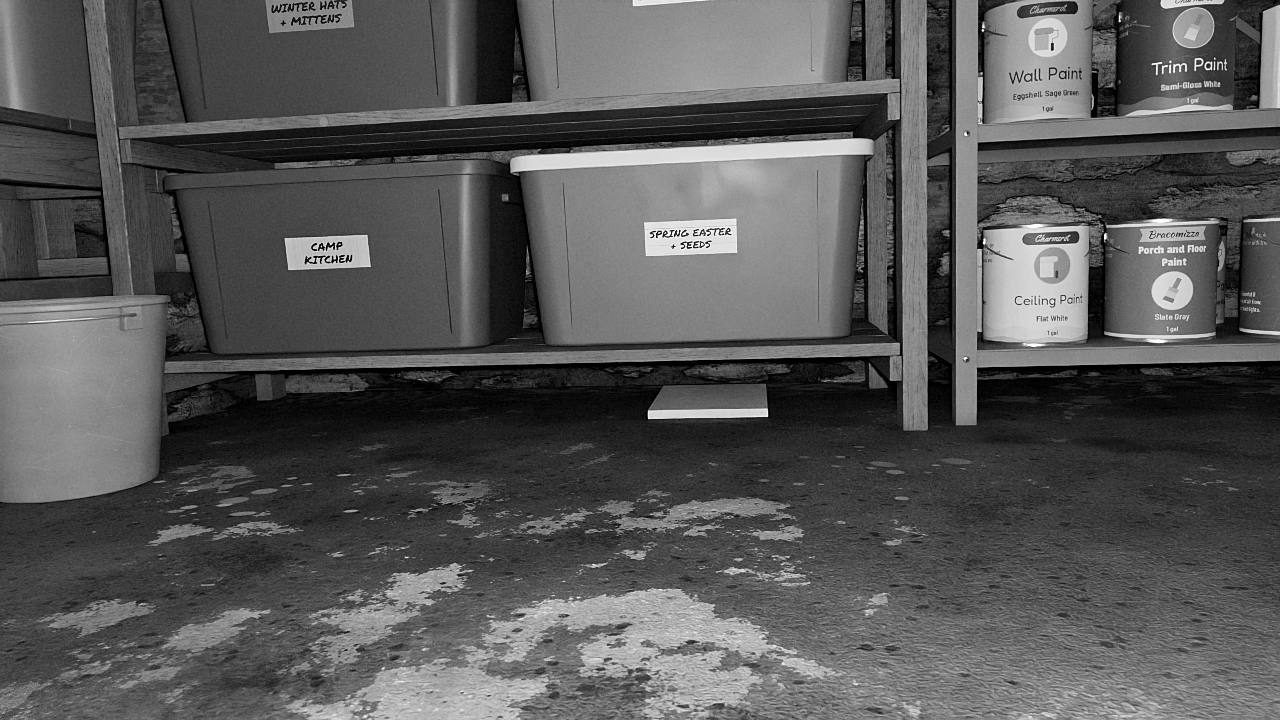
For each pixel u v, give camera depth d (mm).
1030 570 844
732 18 1494
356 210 1603
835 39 1483
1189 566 838
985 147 1807
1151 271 1488
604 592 832
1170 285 1478
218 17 1596
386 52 1577
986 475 1183
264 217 1626
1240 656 660
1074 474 1171
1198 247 1468
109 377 1246
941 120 1938
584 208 1549
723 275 1548
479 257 1609
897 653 687
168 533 1071
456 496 1184
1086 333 1531
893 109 1422
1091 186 1914
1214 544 894
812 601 792
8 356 1185
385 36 1572
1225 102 1439
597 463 1336
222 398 1993
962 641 702
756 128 1793
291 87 1606
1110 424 1462
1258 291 1501
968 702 610
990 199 1943
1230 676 631
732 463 1303
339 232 1615
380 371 2164
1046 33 1447
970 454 1300
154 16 1902
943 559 882
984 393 1793
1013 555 885
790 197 1512
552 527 1035
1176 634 700
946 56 1924
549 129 1686
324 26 1579
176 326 1859
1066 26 1444
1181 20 1423
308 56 1593
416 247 1603
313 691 663
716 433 1515
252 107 1621
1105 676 638
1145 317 1501
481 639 741
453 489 1221
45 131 1583
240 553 987
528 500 1152
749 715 605
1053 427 1457
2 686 691
